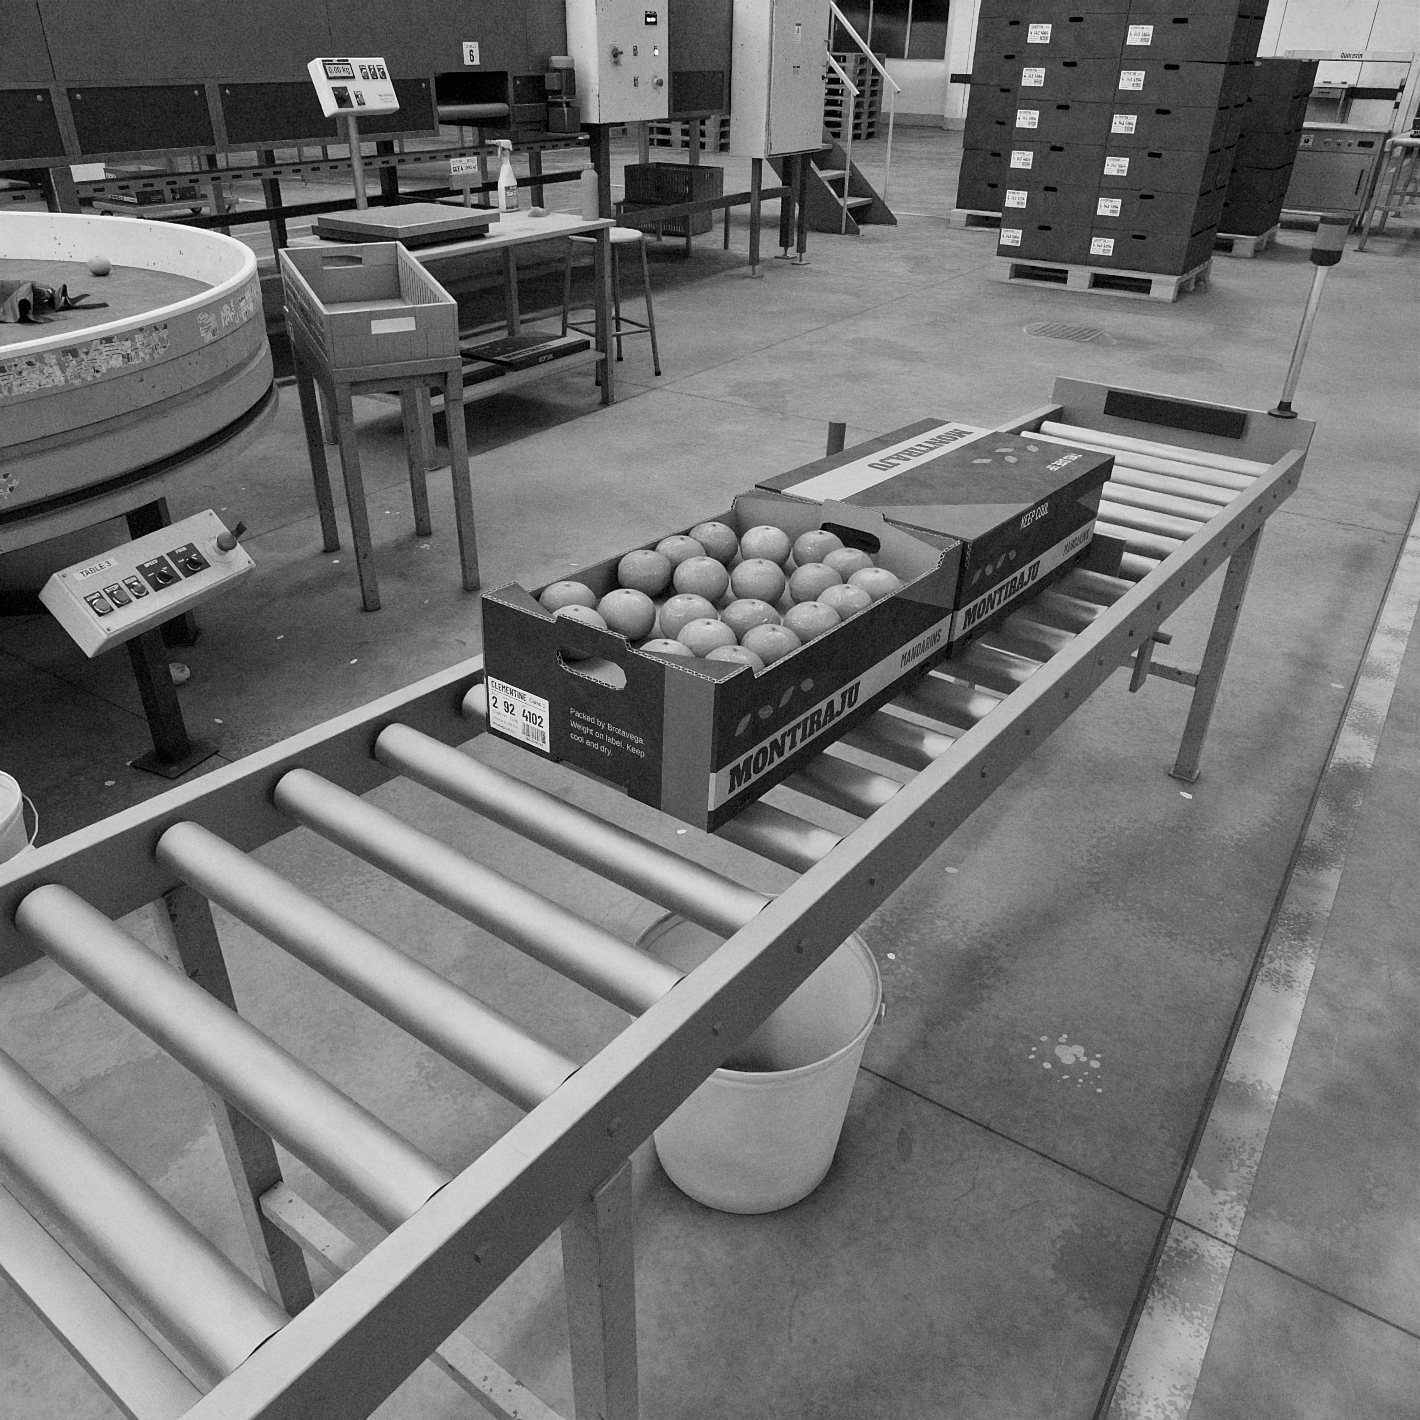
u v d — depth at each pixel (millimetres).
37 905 948
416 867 1032
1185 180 6847
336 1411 639
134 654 2375
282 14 4520
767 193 7784
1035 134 7190
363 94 3964
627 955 924
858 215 9900
